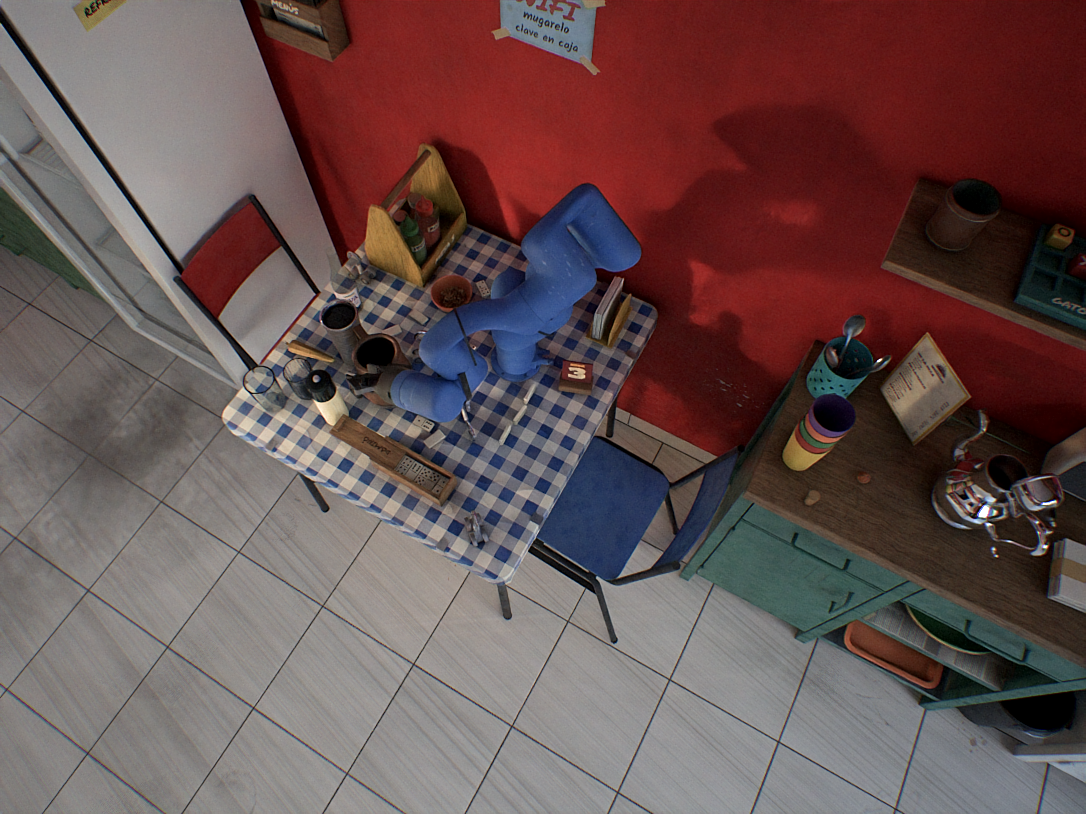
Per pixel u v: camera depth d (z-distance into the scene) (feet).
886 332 5.004
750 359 6.071
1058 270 3.559
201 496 7.908
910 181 3.987
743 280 5.340
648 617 7.255
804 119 4.022
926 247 3.702
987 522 4.496
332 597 7.387
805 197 4.447
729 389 6.600
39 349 8.815
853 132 3.930
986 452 5.001
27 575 7.522
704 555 6.561
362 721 6.842
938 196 3.859
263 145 6.391
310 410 5.664
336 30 5.271
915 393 4.851
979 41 3.249
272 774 6.639
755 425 6.861
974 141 3.623
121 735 6.802
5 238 8.970
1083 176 3.483
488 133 5.494
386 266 6.192
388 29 5.143
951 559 4.661
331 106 6.262
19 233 8.324
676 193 4.987
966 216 3.432
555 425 5.577
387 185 6.824
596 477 6.386
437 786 6.579
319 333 5.992
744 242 5.025
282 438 5.556
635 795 6.527
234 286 6.542
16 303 9.140
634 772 6.614
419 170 6.095
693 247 5.336
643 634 7.179
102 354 8.768
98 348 8.809
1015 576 4.604
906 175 3.971
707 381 6.683
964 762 6.606
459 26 4.780
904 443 5.041
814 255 4.786
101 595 7.419
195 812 6.500
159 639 7.209
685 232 5.252
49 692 6.986
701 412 7.189
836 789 6.522
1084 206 3.596
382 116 6.003
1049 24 3.058
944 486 4.619
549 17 4.349
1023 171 3.615
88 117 4.799
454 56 5.025
